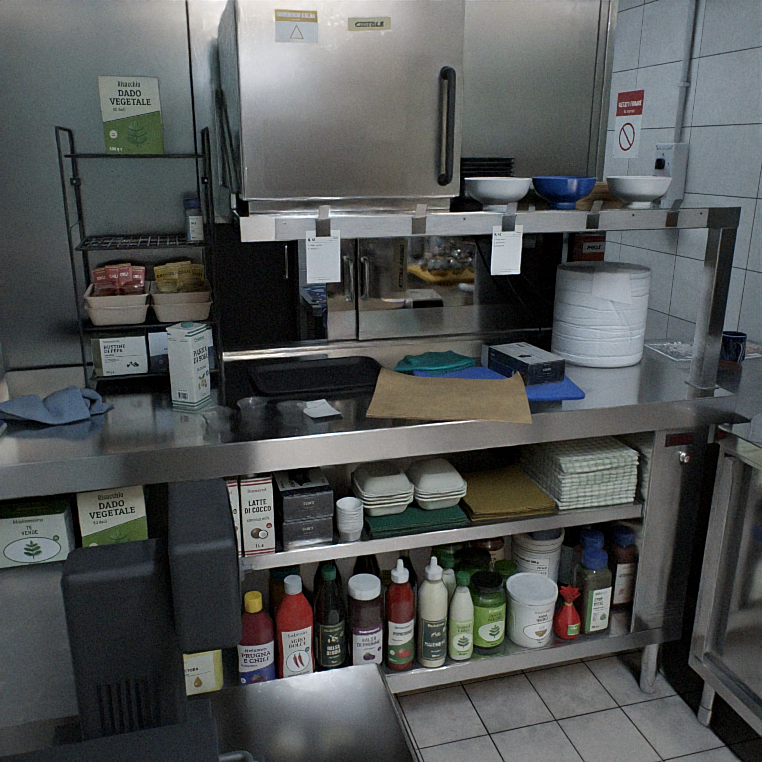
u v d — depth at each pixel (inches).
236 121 61.79
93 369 77.72
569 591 78.65
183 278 81.02
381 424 65.39
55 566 54.71
